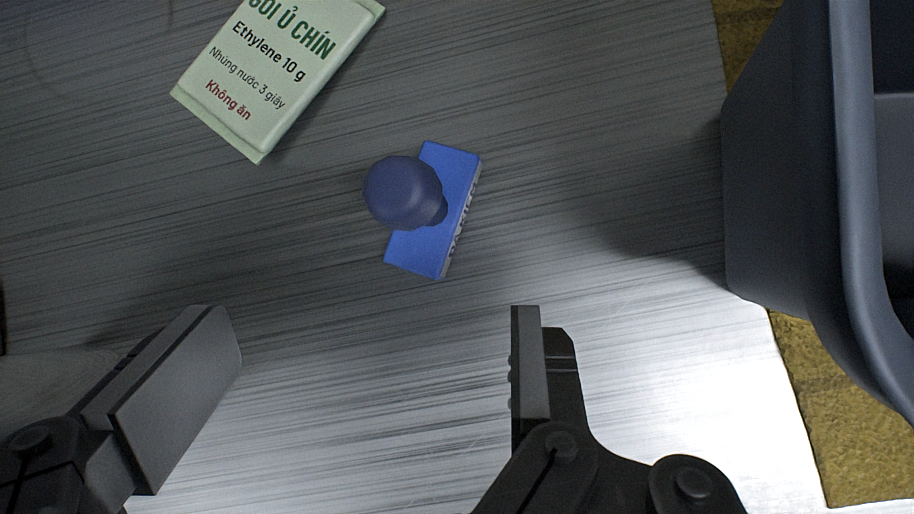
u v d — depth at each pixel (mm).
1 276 258
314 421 227
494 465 214
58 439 82
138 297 246
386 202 164
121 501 92
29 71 267
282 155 242
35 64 267
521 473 75
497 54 231
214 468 232
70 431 84
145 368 99
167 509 234
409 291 226
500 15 232
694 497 69
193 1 257
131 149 254
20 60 269
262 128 232
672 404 206
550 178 222
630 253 214
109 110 258
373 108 237
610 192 217
